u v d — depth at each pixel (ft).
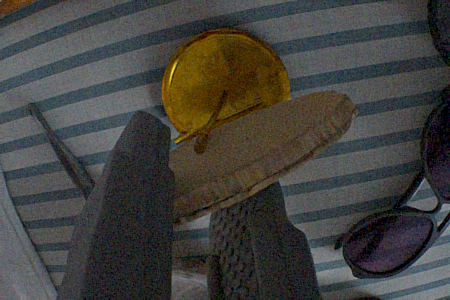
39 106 0.796
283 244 0.318
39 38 0.742
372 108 0.732
